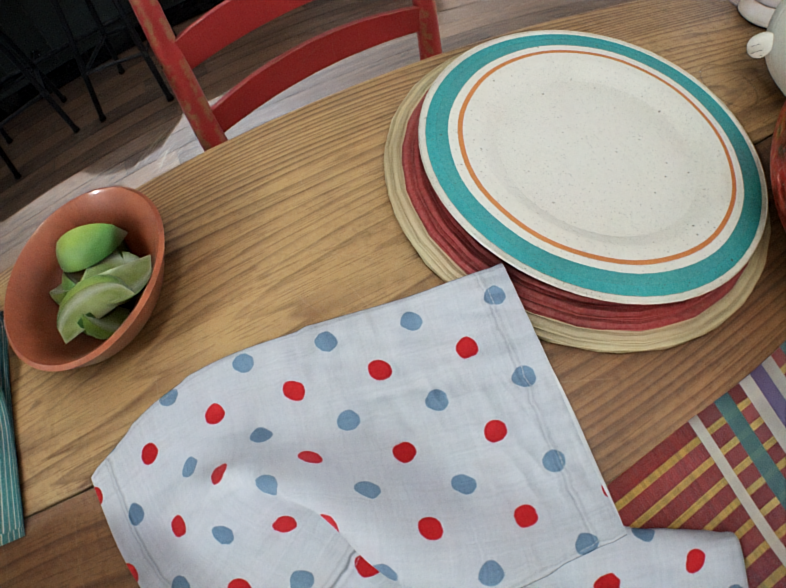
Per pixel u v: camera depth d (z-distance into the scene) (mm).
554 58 362
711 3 445
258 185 351
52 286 300
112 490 253
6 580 229
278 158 361
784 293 278
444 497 231
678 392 258
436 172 310
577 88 361
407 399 269
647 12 433
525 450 250
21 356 246
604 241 284
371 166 350
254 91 656
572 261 275
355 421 265
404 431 261
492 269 293
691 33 415
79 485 256
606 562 206
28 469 262
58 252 282
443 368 275
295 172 353
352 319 293
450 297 290
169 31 509
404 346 283
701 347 268
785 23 314
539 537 216
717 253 269
